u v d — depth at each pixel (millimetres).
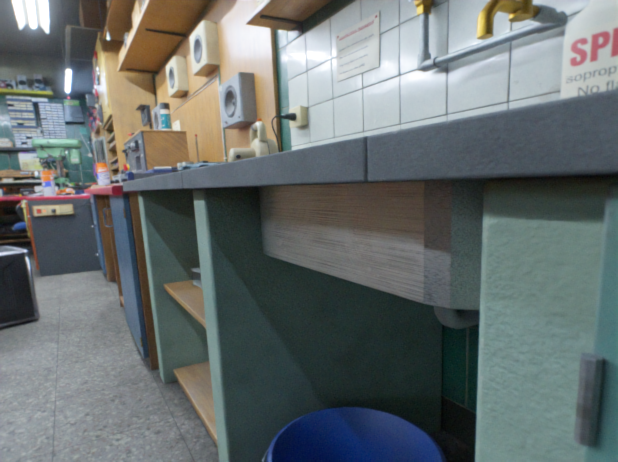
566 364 204
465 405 1019
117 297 2579
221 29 2000
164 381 1405
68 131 5612
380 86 1119
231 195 729
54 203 3276
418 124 1020
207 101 2324
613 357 167
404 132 224
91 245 3444
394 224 399
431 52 956
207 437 1097
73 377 1482
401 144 227
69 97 5543
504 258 226
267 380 818
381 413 813
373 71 1134
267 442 838
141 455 1032
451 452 1002
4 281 2018
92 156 5790
